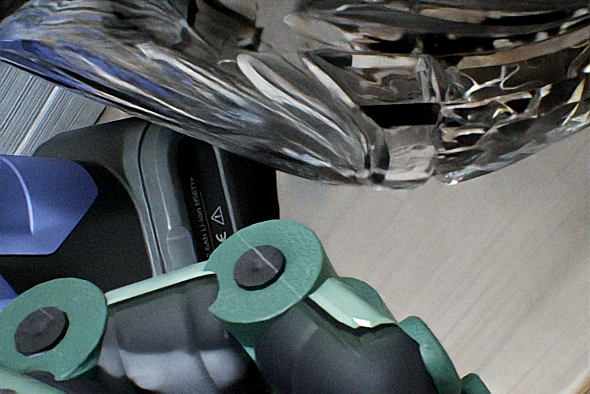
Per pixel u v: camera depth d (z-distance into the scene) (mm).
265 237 103
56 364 100
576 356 226
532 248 234
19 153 308
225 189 262
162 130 249
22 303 107
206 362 100
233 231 263
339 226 266
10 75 284
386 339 92
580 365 226
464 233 244
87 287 106
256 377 103
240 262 101
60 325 103
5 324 106
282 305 97
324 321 94
